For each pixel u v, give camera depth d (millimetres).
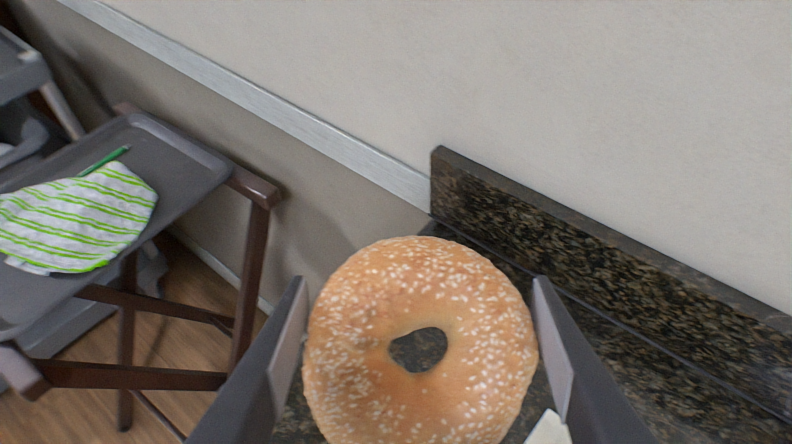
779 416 459
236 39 744
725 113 359
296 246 1095
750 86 339
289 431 472
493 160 541
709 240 428
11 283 743
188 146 911
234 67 799
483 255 597
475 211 578
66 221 758
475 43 466
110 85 1292
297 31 634
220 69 819
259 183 856
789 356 418
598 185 470
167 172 883
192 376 948
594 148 449
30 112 1482
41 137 1174
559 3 391
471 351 179
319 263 1064
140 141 943
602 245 481
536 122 474
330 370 181
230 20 723
